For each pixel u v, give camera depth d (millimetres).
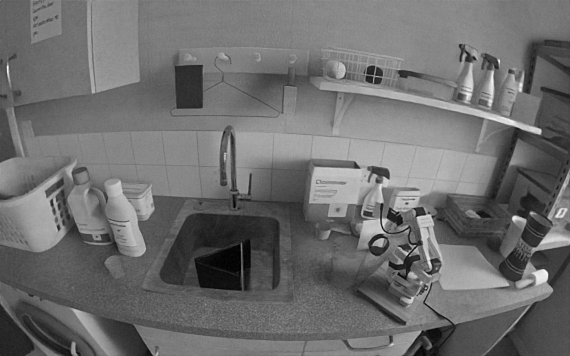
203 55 799
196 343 670
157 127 939
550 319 968
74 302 541
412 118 933
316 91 889
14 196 721
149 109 902
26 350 926
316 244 869
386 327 578
